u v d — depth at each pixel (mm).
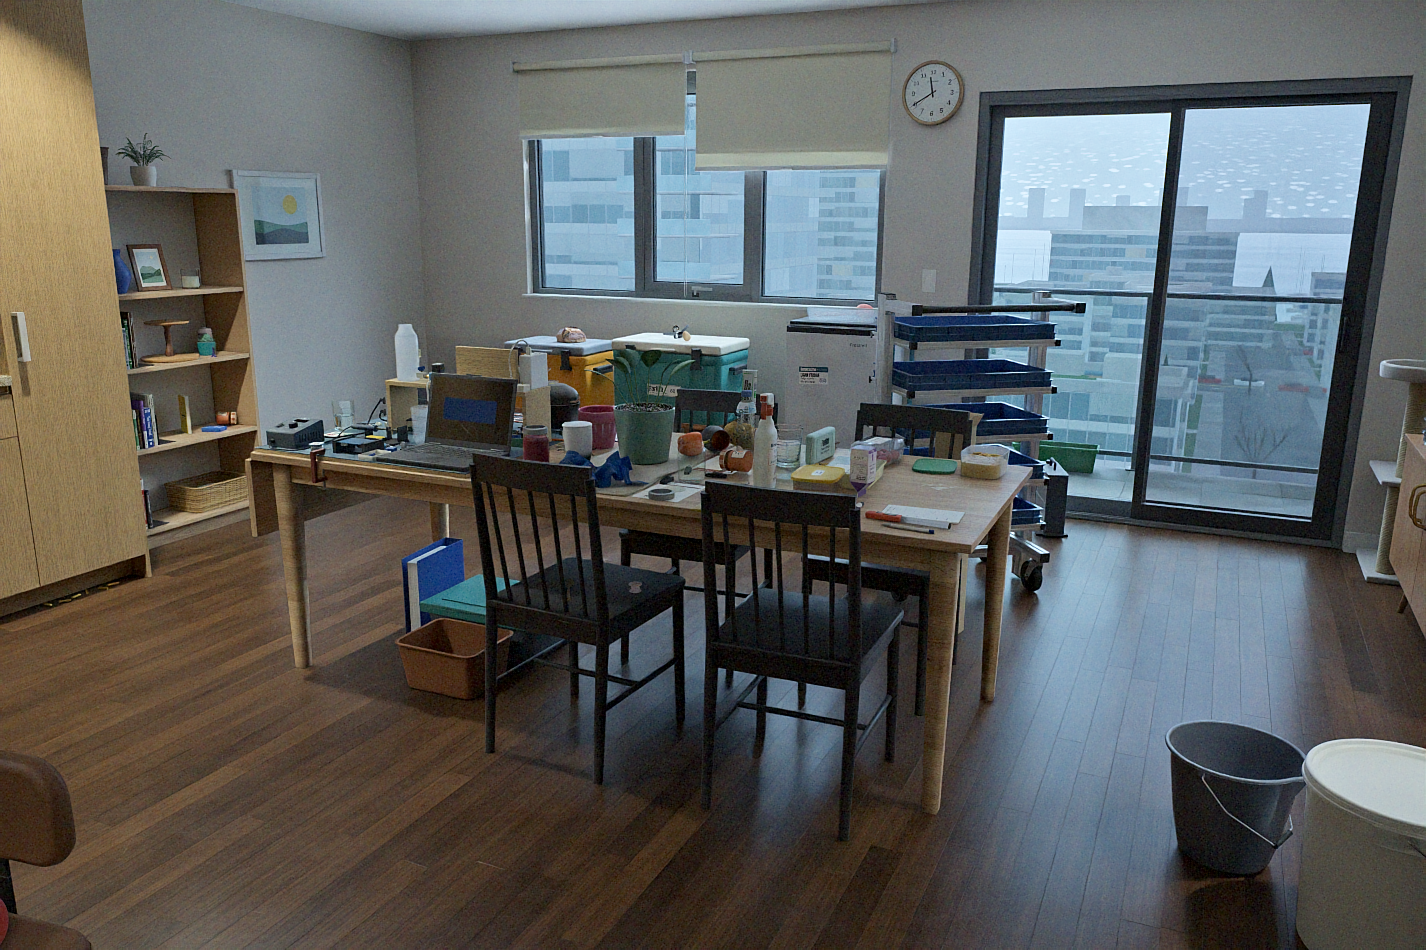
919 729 3293
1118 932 2367
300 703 3442
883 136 5541
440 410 3495
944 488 3100
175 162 5247
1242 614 4259
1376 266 4808
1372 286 4830
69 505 4249
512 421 3384
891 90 5493
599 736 2940
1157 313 5246
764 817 2809
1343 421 5015
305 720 3328
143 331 5145
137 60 5012
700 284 6233
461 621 3698
